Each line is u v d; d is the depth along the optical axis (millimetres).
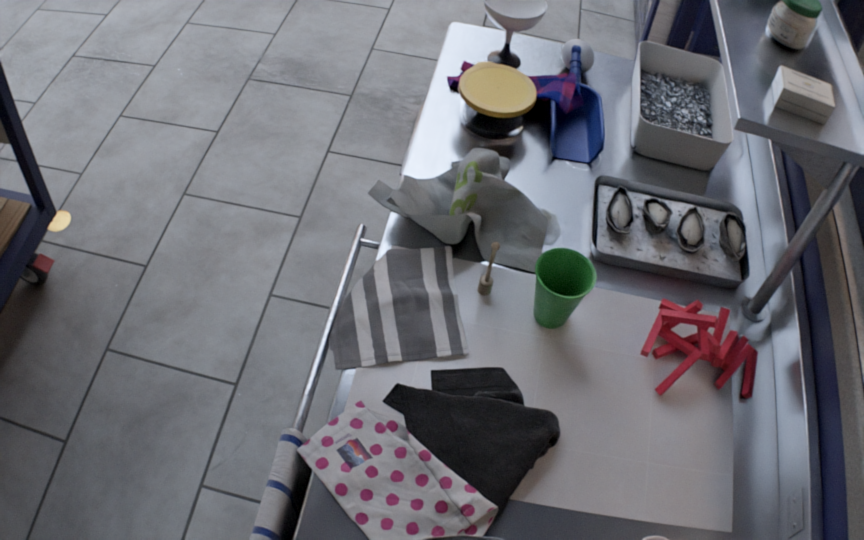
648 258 1131
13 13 2901
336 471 902
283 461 918
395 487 896
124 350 1954
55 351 1925
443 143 1276
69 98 2561
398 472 907
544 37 2994
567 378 1016
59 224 2192
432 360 1016
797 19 905
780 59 913
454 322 1047
